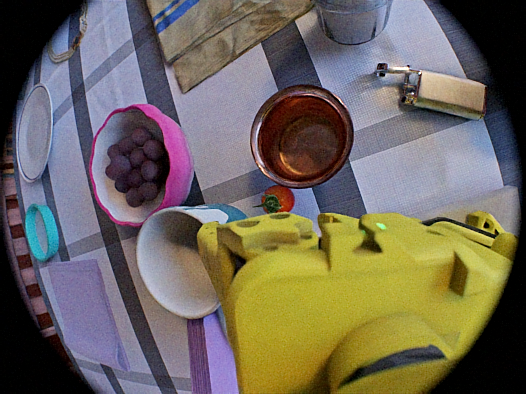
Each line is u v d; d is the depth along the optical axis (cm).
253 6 21.9
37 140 37.9
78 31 33.2
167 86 26.7
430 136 17.9
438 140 17.7
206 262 9.0
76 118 33.6
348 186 20.5
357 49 19.3
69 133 34.5
